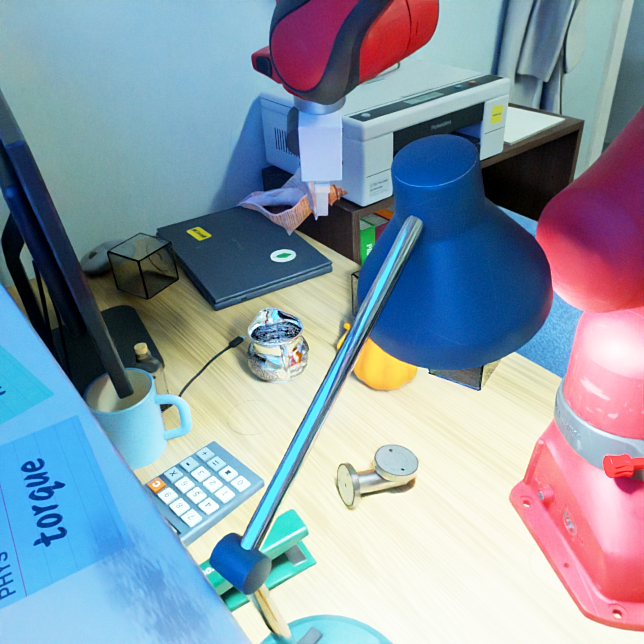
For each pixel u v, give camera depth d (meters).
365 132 1.081
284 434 0.783
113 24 1.076
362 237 1.294
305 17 0.527
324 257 1.101
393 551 0.638
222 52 1.218
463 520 0.663
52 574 0.339
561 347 0.875
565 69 1.763
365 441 0.765
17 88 1.030
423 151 0.340
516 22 1.605
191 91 1.214
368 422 0.791
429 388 0.837
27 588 0.333
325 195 0.788
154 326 0.998
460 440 0.757
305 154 0.737
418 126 1.155
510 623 0.569
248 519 0.681
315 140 0.723
